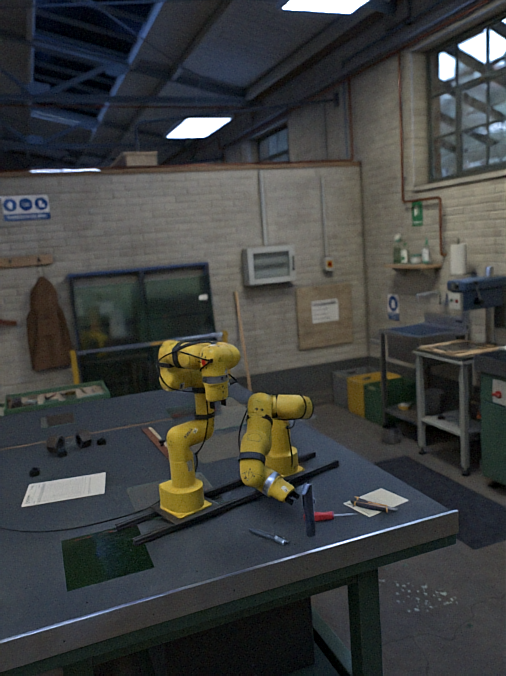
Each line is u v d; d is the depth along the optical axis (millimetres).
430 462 4365
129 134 10932
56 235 4919
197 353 1736
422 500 1938
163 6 5584
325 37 5833
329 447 2481
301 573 1644
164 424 2984
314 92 6473
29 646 1397
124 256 5144
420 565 3054
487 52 4362
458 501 3703
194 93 8431
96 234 5032
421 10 4740
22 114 11092
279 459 2134
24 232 4829
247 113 8418
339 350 6043
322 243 5812
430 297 5103
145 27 6376
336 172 5765
